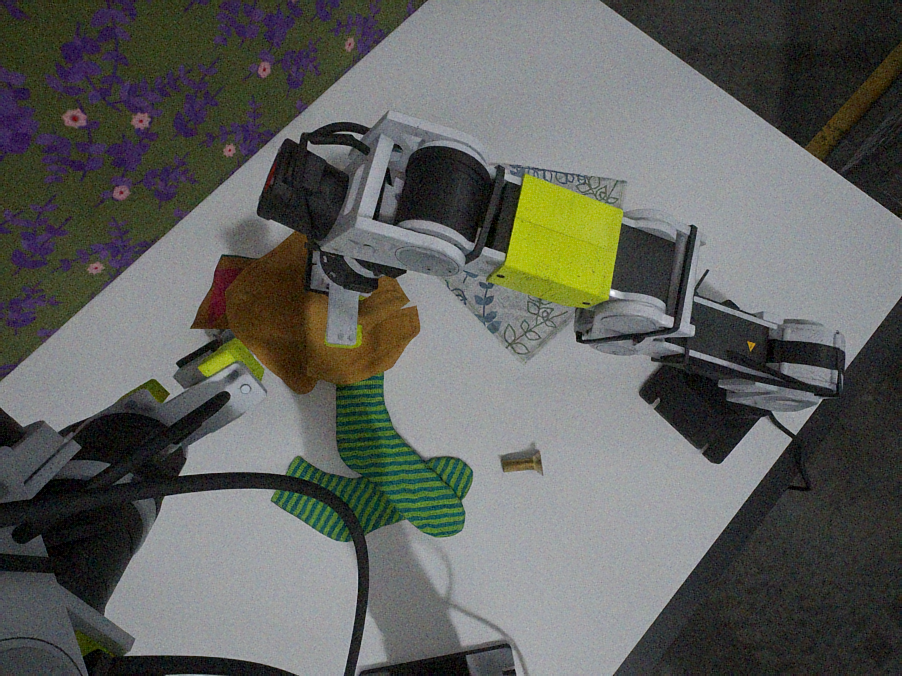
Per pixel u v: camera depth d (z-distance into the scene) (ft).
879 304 1.852
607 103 2.035
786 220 1.924
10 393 1.785
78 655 0.407
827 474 4.322
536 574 1.655
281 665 1.598
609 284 0.919
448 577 1.653
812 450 1.749
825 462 4.344
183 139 1.670
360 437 1.723
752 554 4.184
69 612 0.465
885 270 1.881
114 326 1.837
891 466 4.336
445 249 0.816
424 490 1.657
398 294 1.848
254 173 1.969
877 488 4.297
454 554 1.668
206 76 1.569
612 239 0.932
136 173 1.621
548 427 1.757
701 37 5.277
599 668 1.595
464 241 0.846
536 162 1.979
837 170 4.498
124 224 1.730
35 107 1.252
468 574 1.655
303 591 1.644
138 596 1.641
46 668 0.373
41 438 0.517
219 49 1.538
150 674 0.483
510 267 0.869
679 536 1.680
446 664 1.570
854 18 5.327
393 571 1.657
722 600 4.109
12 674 0.349
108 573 0.537
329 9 1.763
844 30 5.294
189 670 0.519
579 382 1.791
